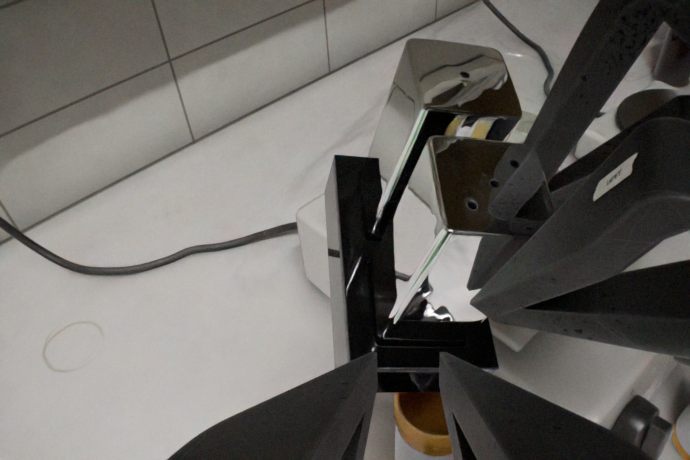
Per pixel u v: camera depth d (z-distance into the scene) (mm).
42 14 450
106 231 531
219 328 445
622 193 89
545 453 78
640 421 306
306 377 411
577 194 109
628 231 88
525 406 97
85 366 427
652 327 113
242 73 620
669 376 393
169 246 512
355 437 120
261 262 492
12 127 481
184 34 548
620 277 124
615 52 129
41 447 382
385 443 372
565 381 301
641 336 116
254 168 584
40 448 381
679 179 81
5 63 450
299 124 635
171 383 413
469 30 772
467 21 791
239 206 544
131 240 520
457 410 116
